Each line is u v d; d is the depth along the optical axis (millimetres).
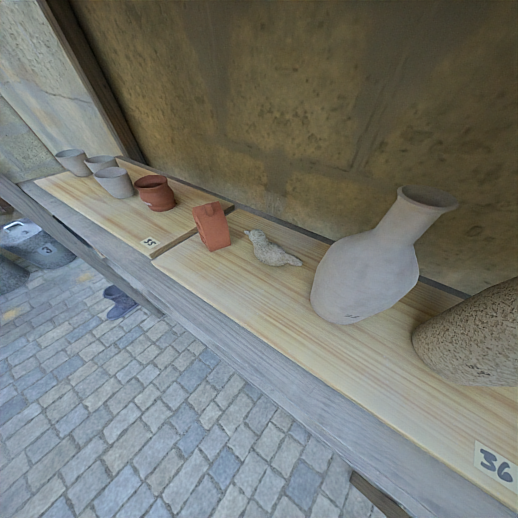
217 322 304
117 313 1415
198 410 1088
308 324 286
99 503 861
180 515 843
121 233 418
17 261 1811
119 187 481
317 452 980
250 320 289
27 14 600
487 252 341
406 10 223
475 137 260
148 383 1172
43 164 1622
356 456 488
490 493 183
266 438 1012
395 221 156
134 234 417
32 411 1074
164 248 400
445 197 145
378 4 230
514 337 155
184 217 460
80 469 930
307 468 943
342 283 201
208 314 313
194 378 1190
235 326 300
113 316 1410
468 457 194
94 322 1421
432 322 241
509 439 204
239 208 489
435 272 419
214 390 1152
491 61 214
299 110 355
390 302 200
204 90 436
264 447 989
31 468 931
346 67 282
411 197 156
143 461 950
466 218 323
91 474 919
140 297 1184
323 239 440
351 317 238
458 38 216
